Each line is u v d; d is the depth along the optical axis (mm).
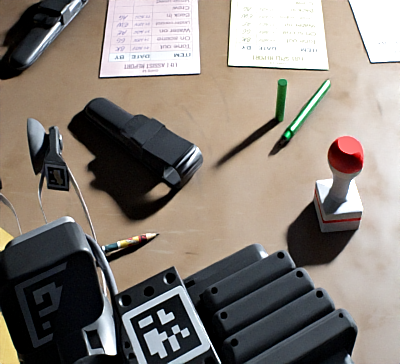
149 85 815
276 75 824
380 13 910
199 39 879
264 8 923
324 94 786
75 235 312
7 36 892
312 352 238
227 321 252
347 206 640
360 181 700
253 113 776
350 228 653
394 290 607
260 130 756
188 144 699
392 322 584
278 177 706
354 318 587
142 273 625
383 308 594
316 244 644
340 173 605
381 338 574
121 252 642
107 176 712
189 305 252
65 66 845
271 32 884
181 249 643
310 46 861
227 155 730
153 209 679
